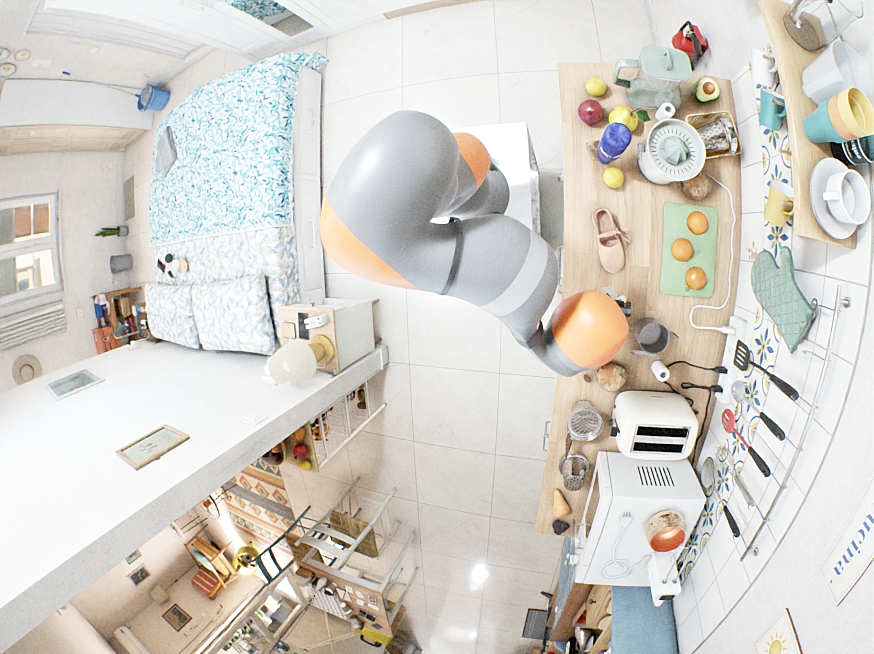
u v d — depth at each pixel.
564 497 1.266
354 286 2.298
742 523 0.646
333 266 2.313
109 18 1.103
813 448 0.436
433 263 0.425
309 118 1.916
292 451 1.722
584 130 0.921
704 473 0.866
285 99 1.658
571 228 1.020
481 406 2.225
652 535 0.820
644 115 0.778
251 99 1.629
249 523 3.756
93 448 0.949
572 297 0.541
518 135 1.012
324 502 3.034
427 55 1.733
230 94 1.645
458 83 1.736
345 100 1.970
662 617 0.842
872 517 0.206
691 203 0.868
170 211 2.065
